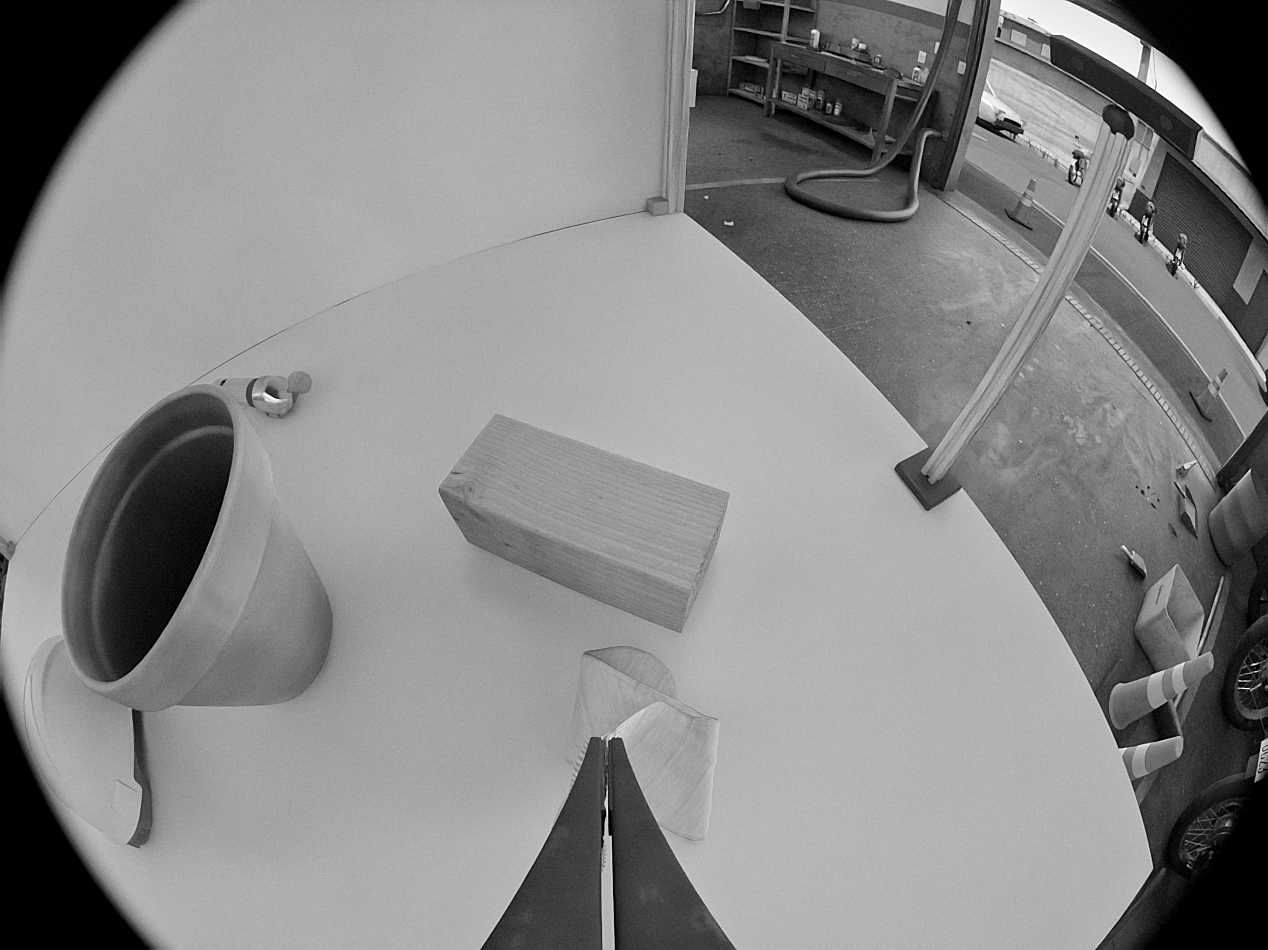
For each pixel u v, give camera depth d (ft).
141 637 0.763
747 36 12.500
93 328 1.159
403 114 1.552
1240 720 2.075
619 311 2.023
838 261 7.134
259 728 1.032
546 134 1.970
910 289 6.843
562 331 1.946
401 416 1.691
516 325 1.972
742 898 0.888
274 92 1.092
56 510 1.358
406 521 1.448
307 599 1.038
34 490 1.203
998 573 1.366
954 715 1.123
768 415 1.708
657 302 2.064
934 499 1.479
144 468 0.855
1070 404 5.625
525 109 1.811
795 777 1.063
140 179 0.886
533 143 1.982
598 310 2.026
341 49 1.118
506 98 1.722
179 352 1.700
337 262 1.961
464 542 1.415
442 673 1.195
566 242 2.374
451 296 2.112
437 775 1.040
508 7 1.318
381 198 1.834
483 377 1.798
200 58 0.656
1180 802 2.125
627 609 1.262
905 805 0.995
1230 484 4.634
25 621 0.878
